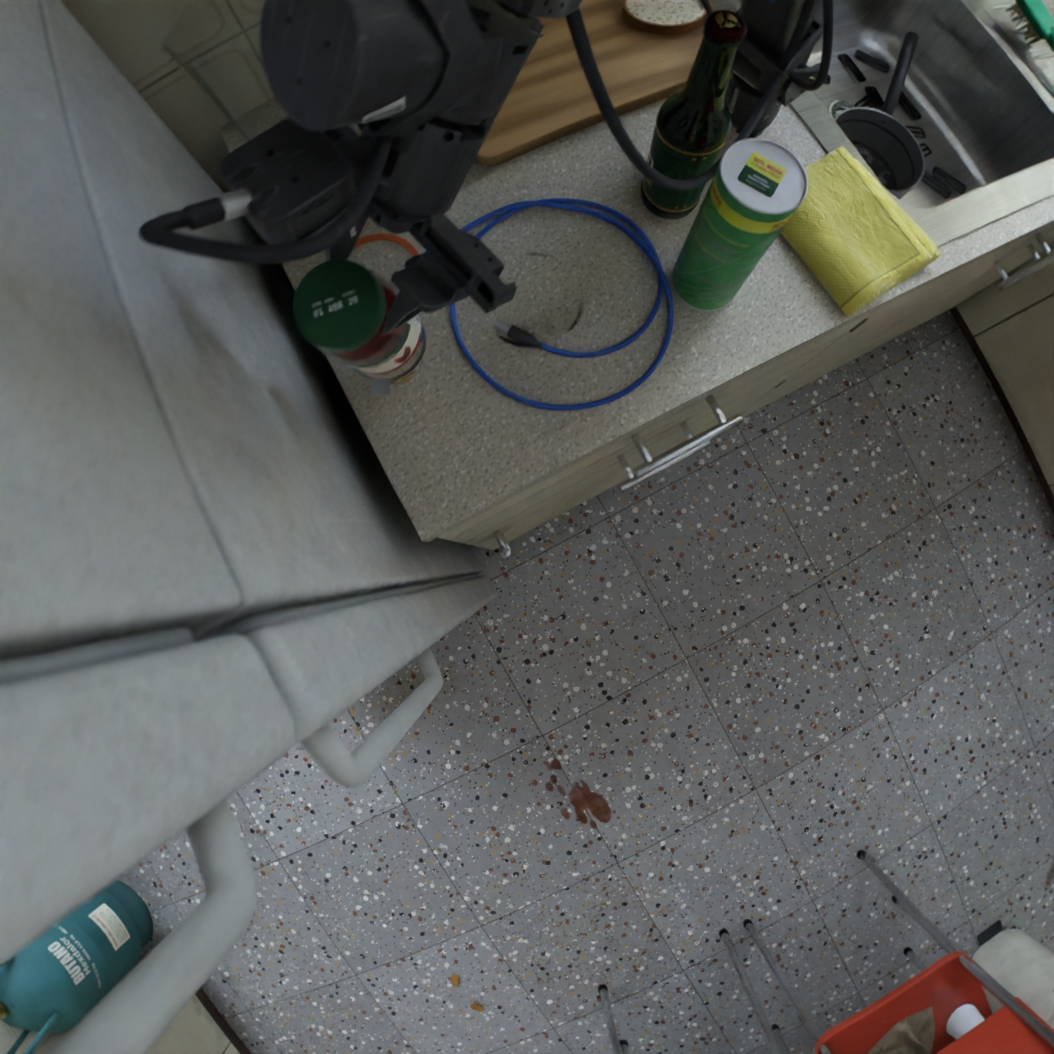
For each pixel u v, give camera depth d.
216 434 0.290
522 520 0.969
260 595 0.255
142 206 0.320
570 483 0.793
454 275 0.303
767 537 1.442
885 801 1.412
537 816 1.414
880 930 1.395
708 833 1.411
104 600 0.152
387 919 1.401
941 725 1.420
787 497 1.446
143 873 1.405
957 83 0.665
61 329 0.186
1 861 0.083
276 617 0.286
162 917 1.399
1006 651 1.427
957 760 1.415
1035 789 1.409
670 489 1.447
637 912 1.402
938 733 1.419
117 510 0.178
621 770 1.418
